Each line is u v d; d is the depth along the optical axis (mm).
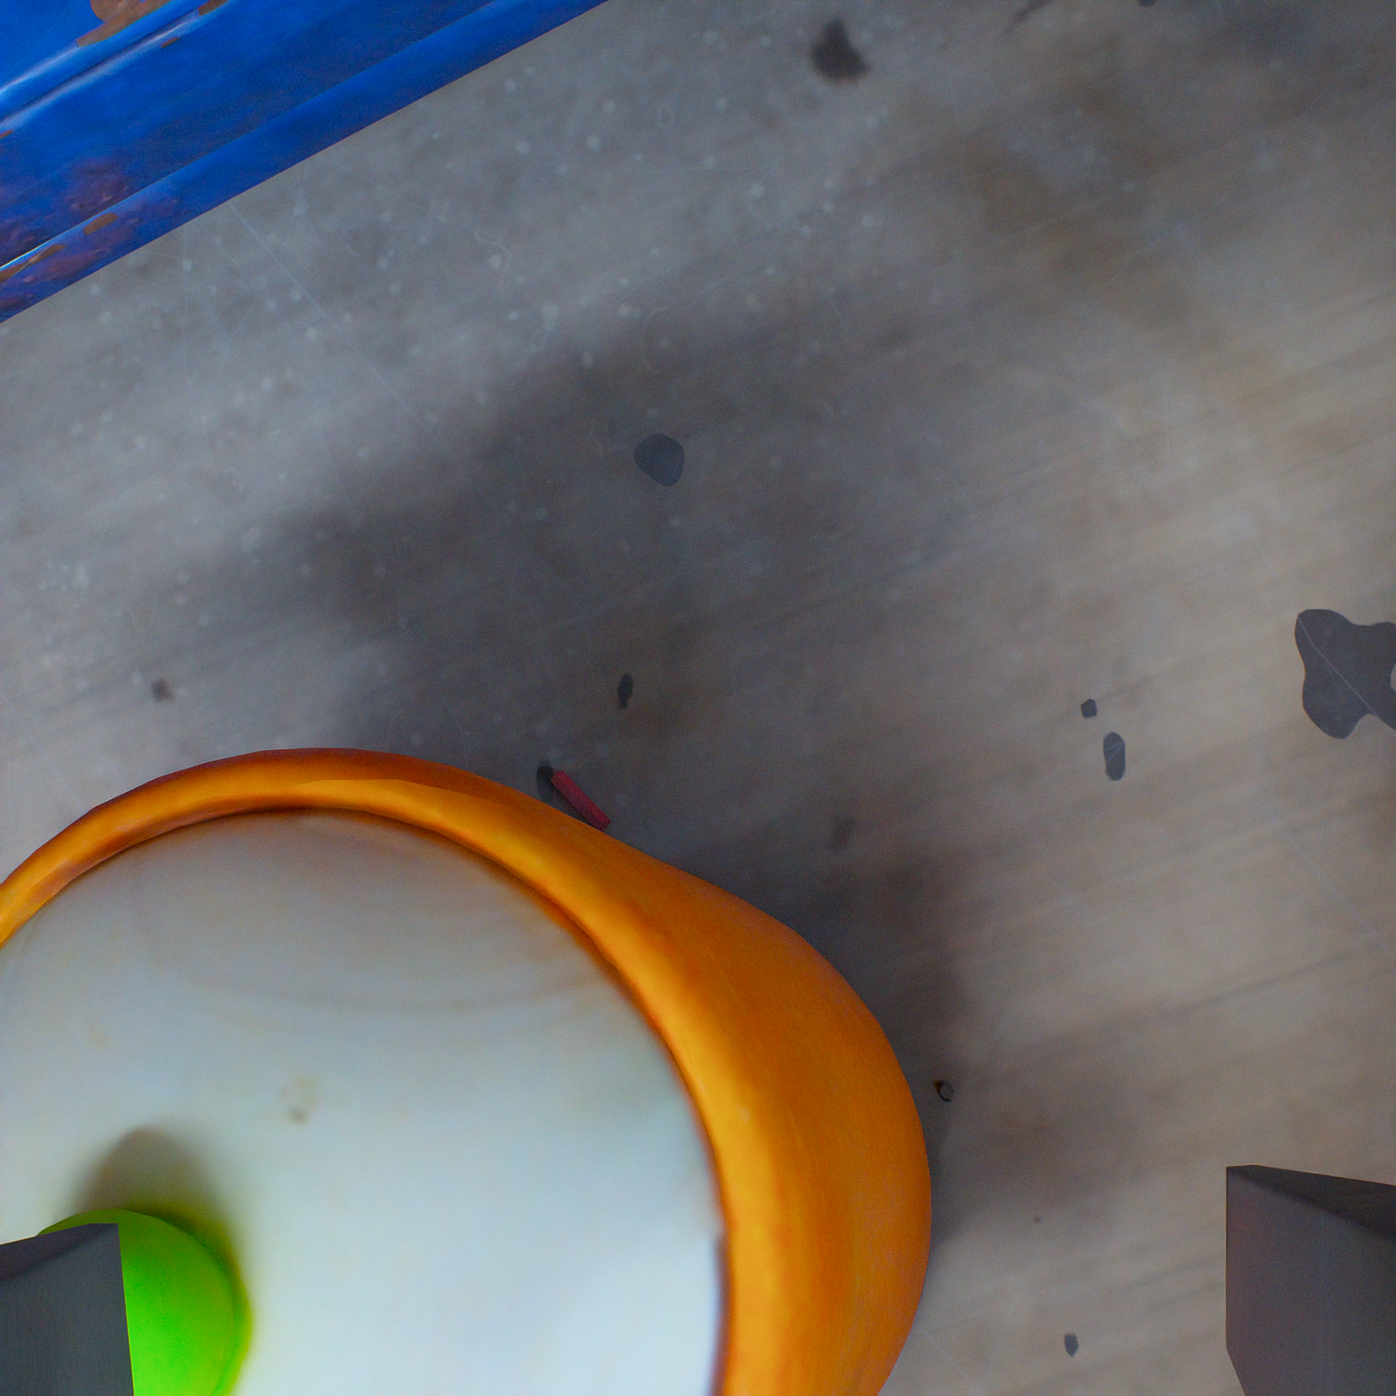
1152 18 261
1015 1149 257
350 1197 187
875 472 266
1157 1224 252
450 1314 186
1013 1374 255
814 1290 196
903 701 264
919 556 264
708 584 271
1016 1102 257
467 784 205
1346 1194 142
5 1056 201
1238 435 255
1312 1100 248
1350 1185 145
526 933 198
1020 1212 256
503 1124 190
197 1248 185
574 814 274
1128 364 259
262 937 197
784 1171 195
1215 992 252
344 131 284
